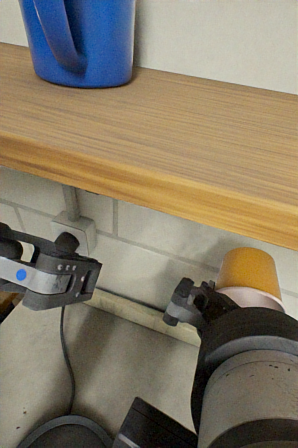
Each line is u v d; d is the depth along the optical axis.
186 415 0.446
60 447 0.388
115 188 0.109
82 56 0.156
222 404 0.088
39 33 0.154
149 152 0.111
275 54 0.218
